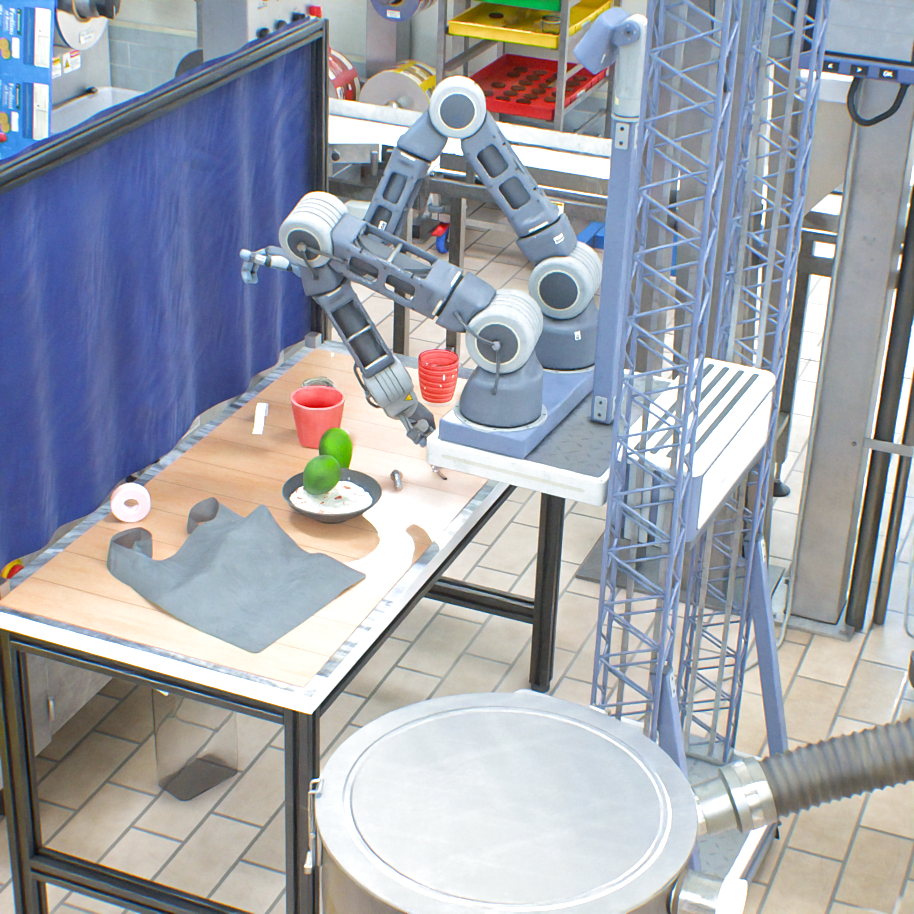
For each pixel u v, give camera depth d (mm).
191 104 3486
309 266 3114
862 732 2308
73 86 4264
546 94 6675
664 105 4196
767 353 4345
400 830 2179
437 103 3199
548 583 4142
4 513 3193
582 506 5094
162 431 3603
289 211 3971
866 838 3853
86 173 3179
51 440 3268
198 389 3764
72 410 3293
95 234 3250
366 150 4824
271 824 3816
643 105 2690
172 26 7556
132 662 3030
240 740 4070
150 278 3448
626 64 2965
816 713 4251
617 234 3093
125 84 7747
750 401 3222
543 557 4119
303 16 4411
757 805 2268
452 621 4541
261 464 3604
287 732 2977
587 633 4517
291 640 3052
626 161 3032
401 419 3351
